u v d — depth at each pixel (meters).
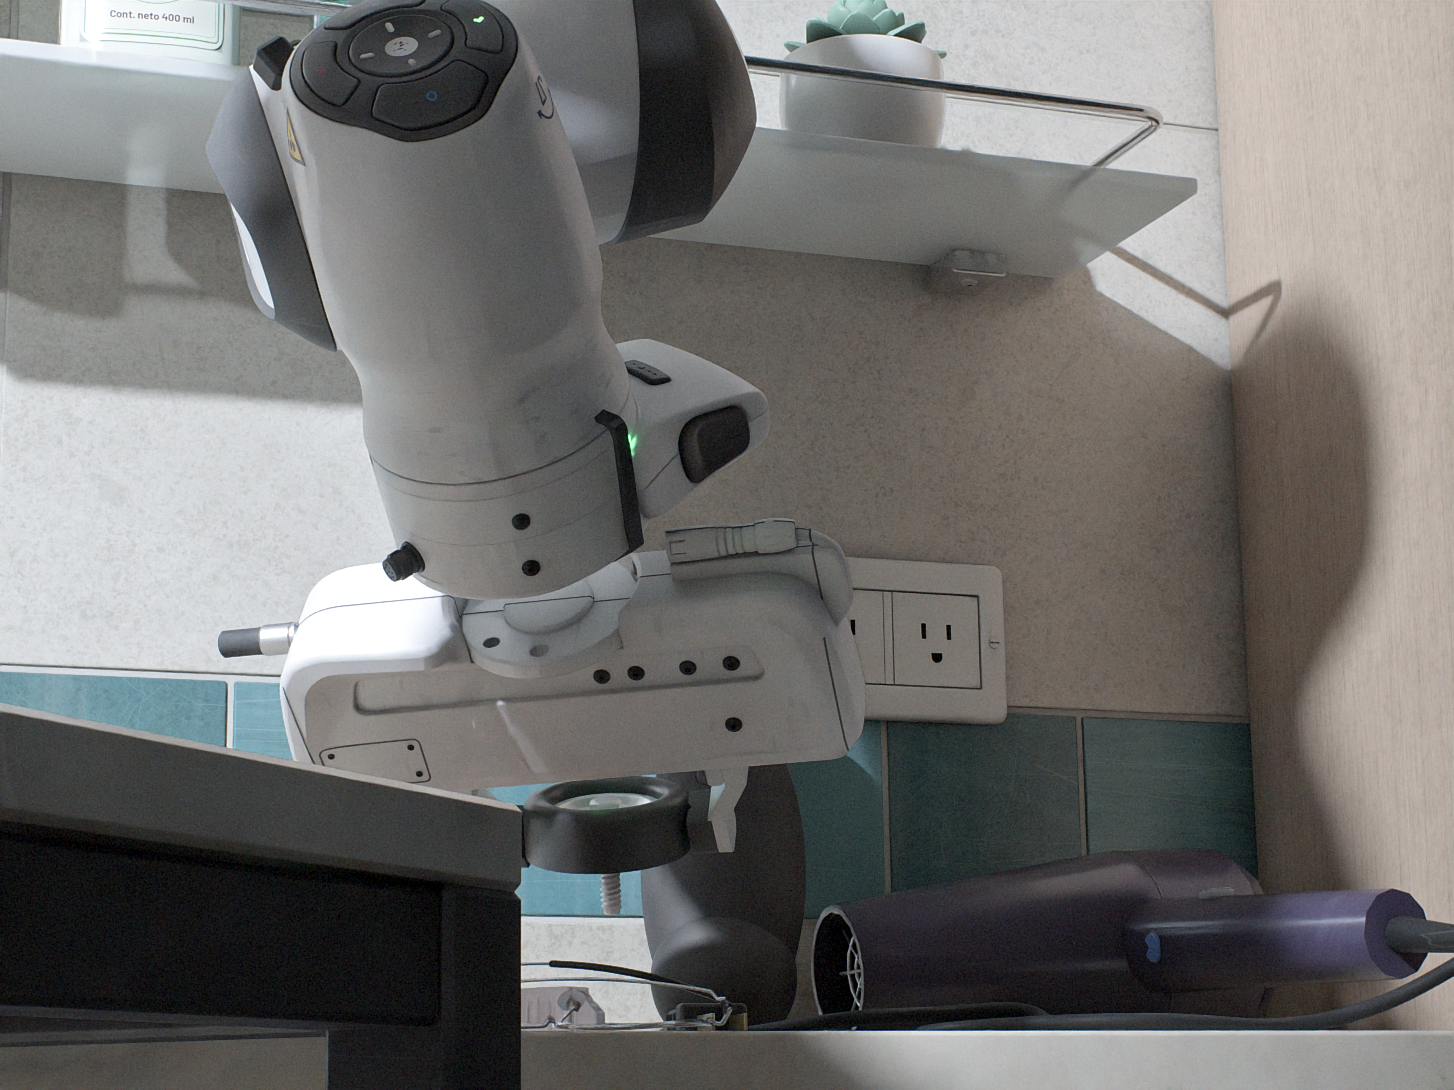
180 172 1.161
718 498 1.245
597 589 0.934
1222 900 1.101
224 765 0.416
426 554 0.877
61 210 1.168
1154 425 1.332
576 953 1.180
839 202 1.210
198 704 1.146
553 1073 0.835
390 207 0.797
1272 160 1.324
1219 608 1.324
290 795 0.431
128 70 1.051
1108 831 1.279
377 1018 0.450
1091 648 1.295
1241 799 1.307
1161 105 1.370
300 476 1.181
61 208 1.169
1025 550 1.294
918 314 1.300
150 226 1.180
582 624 0.919
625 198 0.915
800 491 1.260
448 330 0.818
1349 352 1.249
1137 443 1.326
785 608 0.902
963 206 1.218
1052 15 1.359
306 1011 0.432
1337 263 1.263
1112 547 1.310
